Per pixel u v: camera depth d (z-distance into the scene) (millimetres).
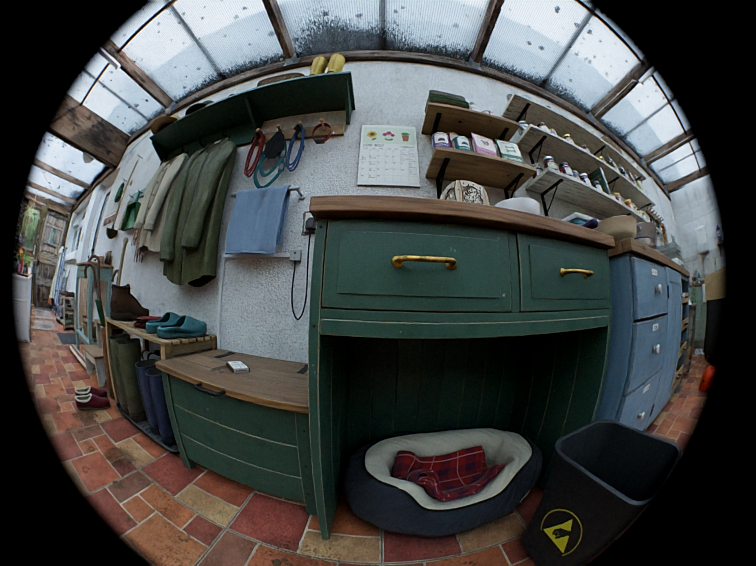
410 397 818
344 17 713
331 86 820
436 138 768
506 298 383
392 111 997
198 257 808
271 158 985
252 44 812
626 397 272
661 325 280
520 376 790
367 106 1007
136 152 1138
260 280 911
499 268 387
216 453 463
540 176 773
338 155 968
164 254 731
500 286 386
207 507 302
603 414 342
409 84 1028
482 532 294
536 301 380
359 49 1039
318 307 397
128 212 967
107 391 561
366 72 1056
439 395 814
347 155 967
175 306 915
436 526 325
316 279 403
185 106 1132
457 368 824
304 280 904
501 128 801
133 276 956
